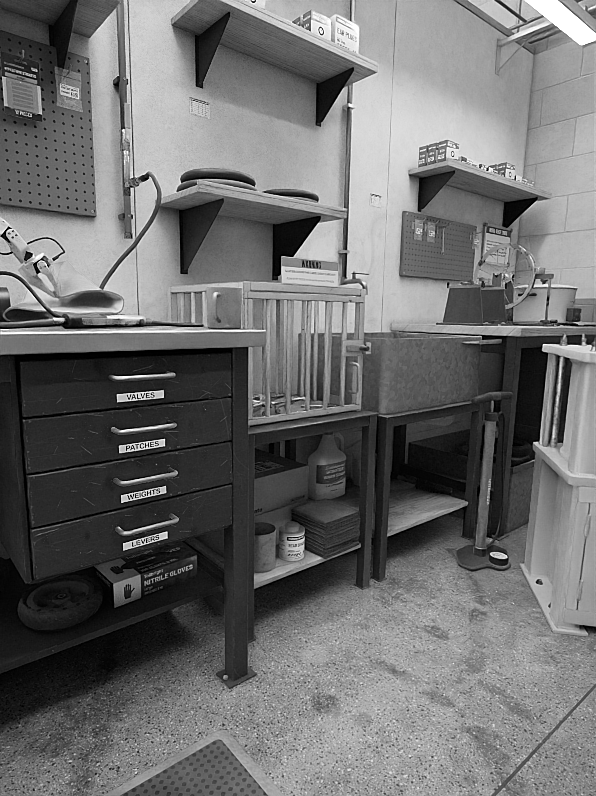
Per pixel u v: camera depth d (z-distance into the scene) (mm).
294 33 1697
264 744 1143
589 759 1119
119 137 1605
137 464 1078
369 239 2361
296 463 1833
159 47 1643
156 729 1179
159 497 1121
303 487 1812
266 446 2151
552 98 2944
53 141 1473
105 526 1053
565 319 2735
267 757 1110
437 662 1424
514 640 1527
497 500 2211
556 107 2932
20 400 963
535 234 3089
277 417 1482
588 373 1452
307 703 1266
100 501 1038
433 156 2365
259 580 1518
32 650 1125
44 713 1220
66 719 1204
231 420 1217
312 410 1571
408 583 1841
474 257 2874
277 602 1706
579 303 2936
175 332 1055
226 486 1230
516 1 3045
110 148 1593
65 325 1046
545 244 3050
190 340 1079
